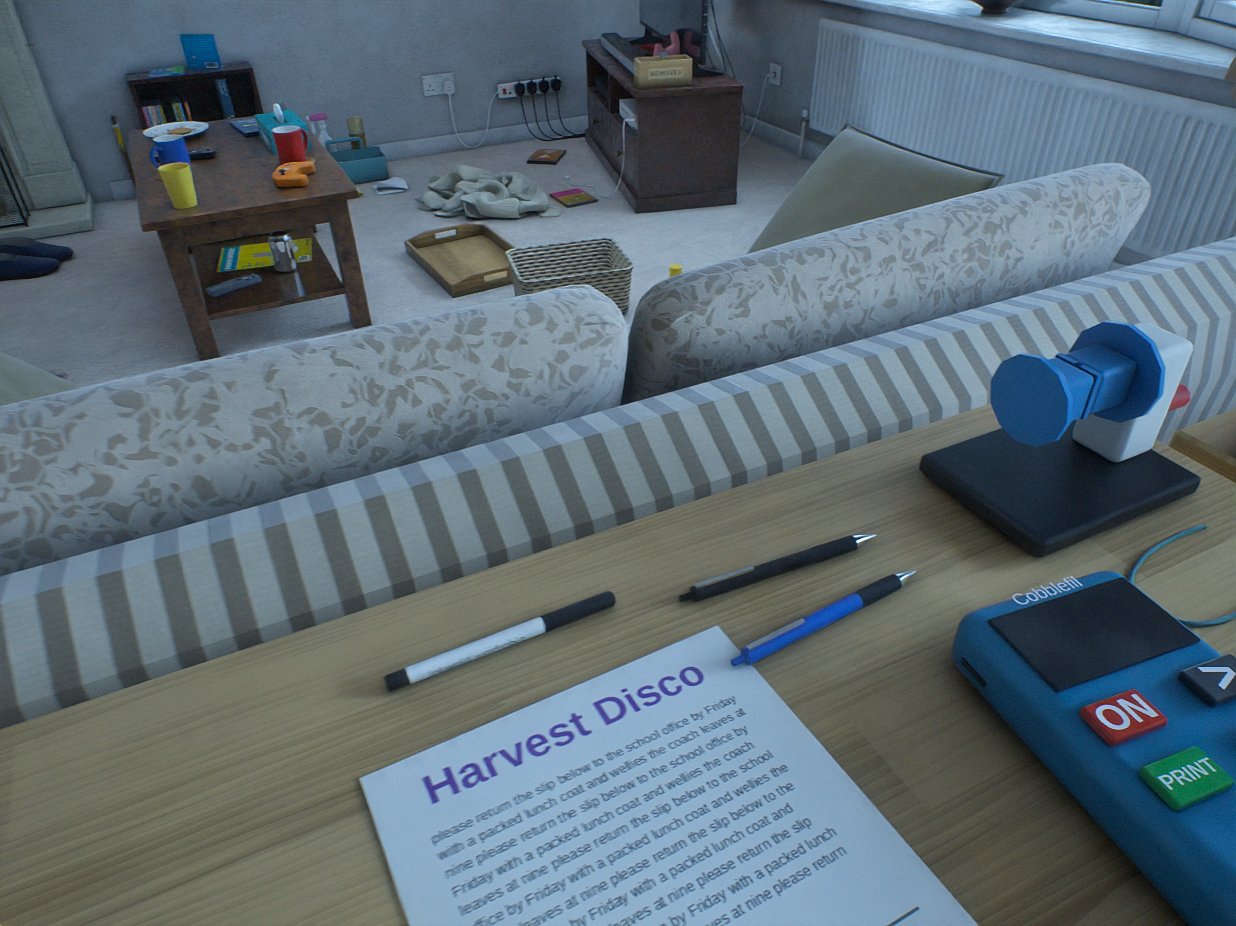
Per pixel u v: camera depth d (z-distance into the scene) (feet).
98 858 1.293
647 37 12.649
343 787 1.384
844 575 1.764
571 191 11.746
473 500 2.056
